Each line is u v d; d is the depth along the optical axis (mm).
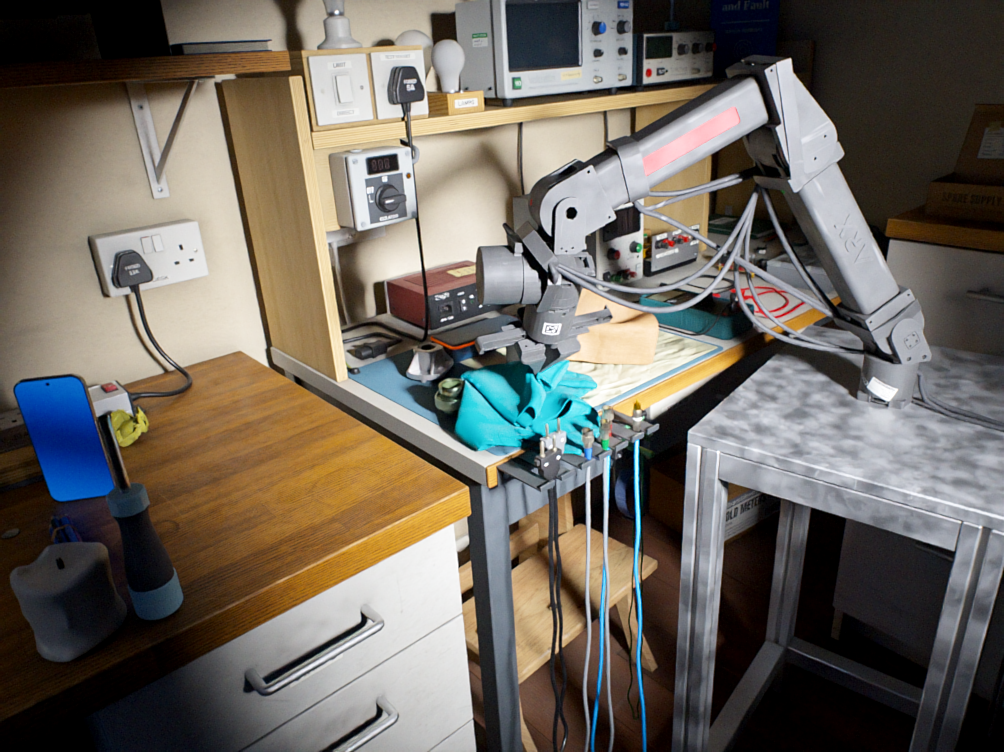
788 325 1257
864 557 1443
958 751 1320
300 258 1087
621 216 1406
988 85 1519
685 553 951
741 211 1981
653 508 2013
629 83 1365
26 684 596
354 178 990
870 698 1434
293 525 780
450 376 1114
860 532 1433
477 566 982
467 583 1511
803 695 1449
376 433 962
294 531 770
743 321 1201
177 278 1139
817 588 1727
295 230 1071
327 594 747
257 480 870
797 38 1779
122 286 1067
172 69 804
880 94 1678
